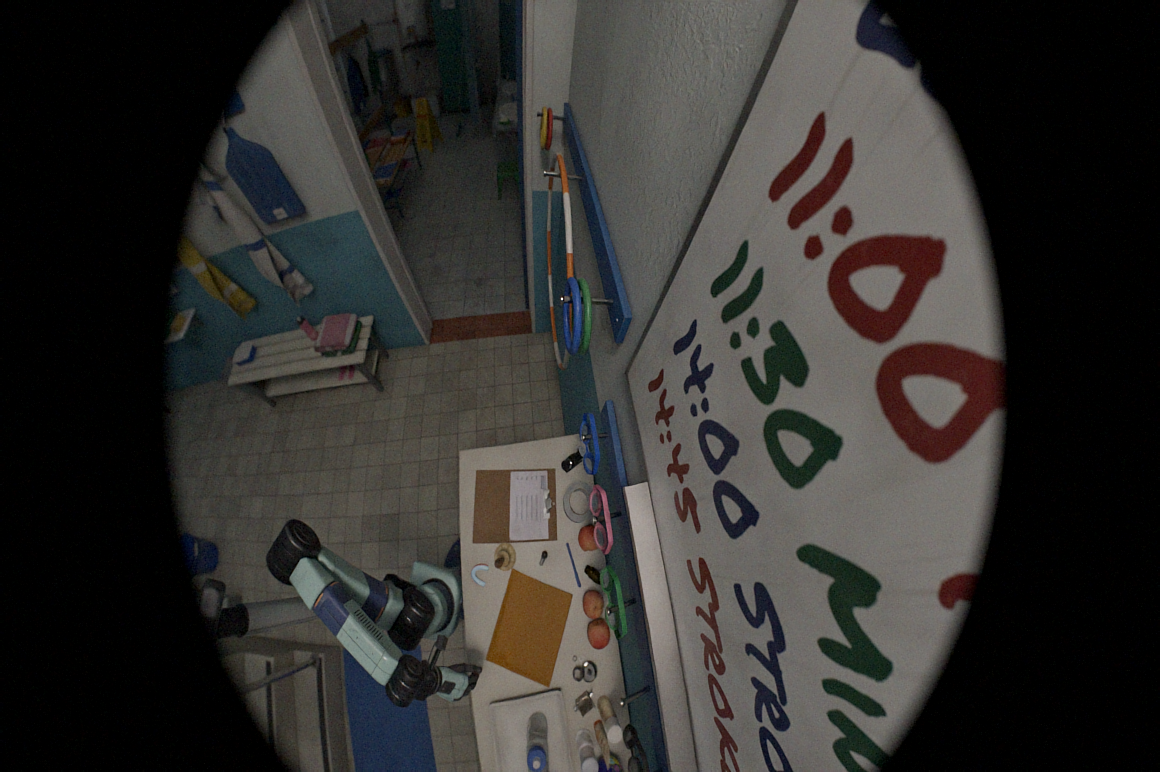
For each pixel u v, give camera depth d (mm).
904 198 83
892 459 104
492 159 3270
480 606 769
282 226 927
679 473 358
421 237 2490
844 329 131
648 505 454
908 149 74
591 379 939
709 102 234
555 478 976
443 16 2627
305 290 1199
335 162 846
